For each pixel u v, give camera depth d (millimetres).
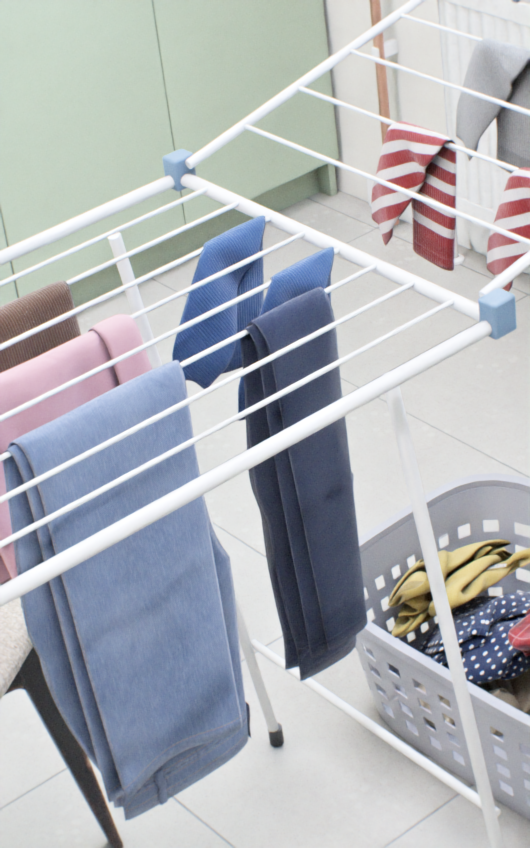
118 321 2026
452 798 2665
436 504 2869
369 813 2656
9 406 1967
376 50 3878
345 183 4261
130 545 1971
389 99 4009
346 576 2193
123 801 2141
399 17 2436
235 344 2204
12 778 2794
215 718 2125
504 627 2725
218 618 2076
